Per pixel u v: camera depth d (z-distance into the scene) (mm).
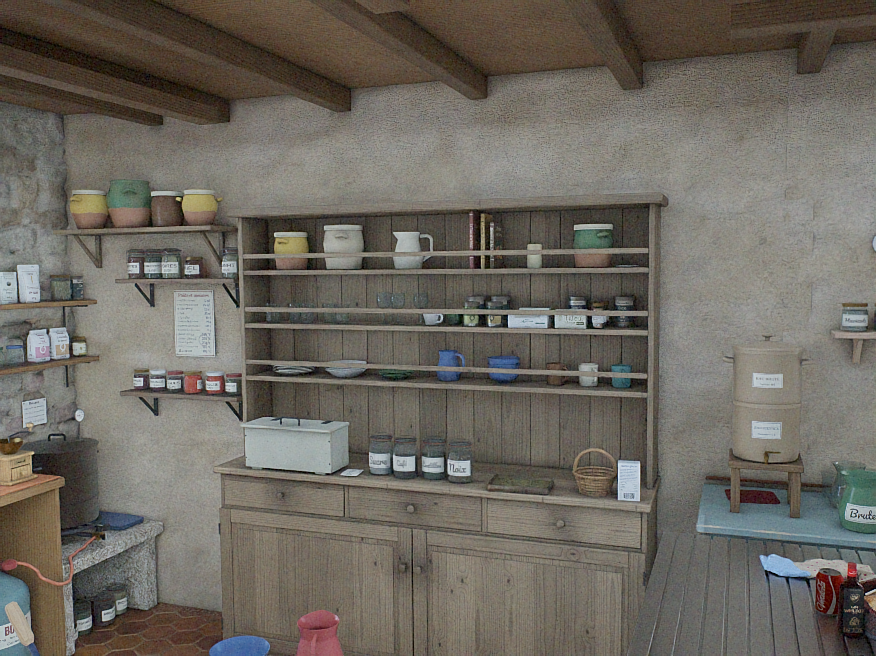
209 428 4247
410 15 2716
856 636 2030
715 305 3362
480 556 3289
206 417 4248
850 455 3221
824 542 2724
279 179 4015
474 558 3294
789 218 3242
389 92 3766
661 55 3267
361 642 3501
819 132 3175
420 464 3683
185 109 3462
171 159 4217
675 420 3456
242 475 3629
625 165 3445
